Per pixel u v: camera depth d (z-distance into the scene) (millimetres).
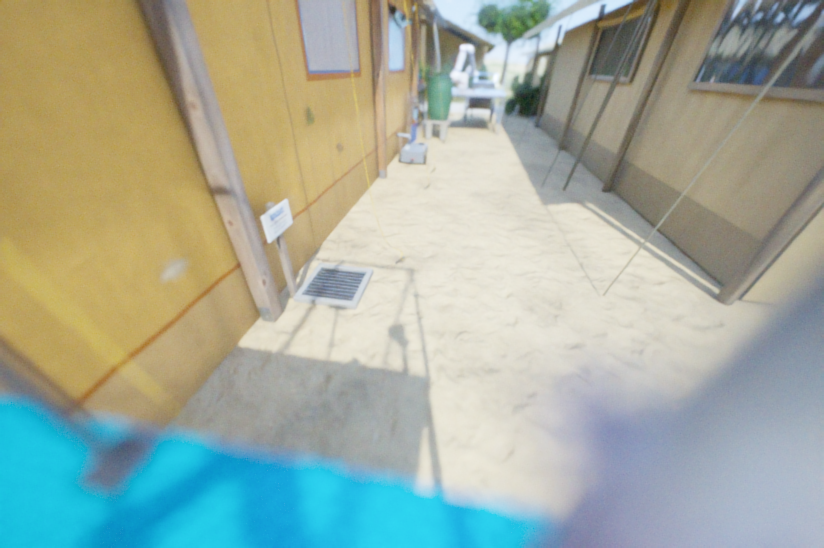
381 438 1176
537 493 1032
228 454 354
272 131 1639
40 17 721
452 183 3770
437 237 2566
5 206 696
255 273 1485
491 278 2090
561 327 1701
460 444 1160
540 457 1128
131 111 938
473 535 297
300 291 1852
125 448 346
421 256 2305
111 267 926
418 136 6220
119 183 929
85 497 316
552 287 2015
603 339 1632
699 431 55
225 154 1182
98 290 899
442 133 5877
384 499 320
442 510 313
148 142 999
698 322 1758
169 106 1051
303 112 1936
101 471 326
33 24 711
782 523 50
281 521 303
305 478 335
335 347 1548
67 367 844
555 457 74
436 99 5560
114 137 902
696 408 55
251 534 294
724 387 51
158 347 1112
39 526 296
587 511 64
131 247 980
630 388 89
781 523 50
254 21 1415
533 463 1110
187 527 298
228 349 1488
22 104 704
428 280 2050
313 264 2183
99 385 931
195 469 340
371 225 2732
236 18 1303
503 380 1404
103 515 304
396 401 1305
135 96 945
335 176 2554
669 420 61
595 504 65
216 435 1170
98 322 913
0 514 303
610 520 63
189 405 1269
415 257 2290
